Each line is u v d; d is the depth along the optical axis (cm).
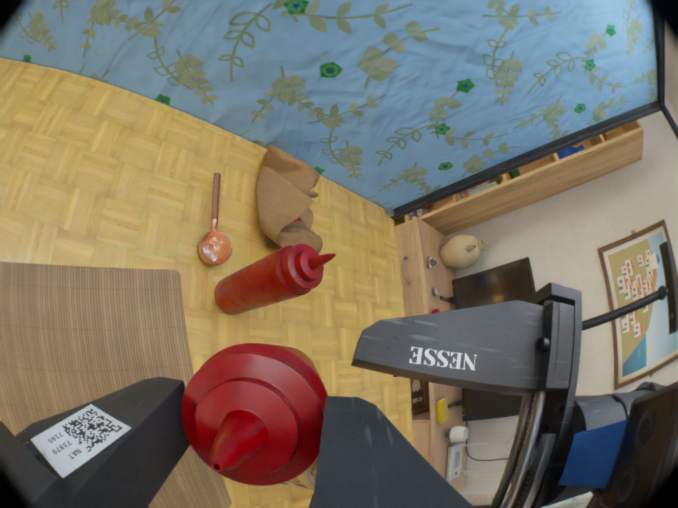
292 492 38.5
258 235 50.6
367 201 77.2
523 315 10.5
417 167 65.2
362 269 67.8
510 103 45.5
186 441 8.7
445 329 10.4
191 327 37.8
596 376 98.8
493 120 50.3
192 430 8.4
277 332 47.7
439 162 63.4
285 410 8.2
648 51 18.3
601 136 97.8
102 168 33.0
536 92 41.7
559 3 22.1
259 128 51.9
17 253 20.7
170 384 8.9
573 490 6.0
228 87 42.1
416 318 10.6
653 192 89.0
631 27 16.5
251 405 8.1
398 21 32.7
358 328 61.4
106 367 27.2
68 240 27.6
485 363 9.8
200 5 27.1
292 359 10.9
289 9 30.5
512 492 7.8
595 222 118.8
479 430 135.3
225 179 48.7
